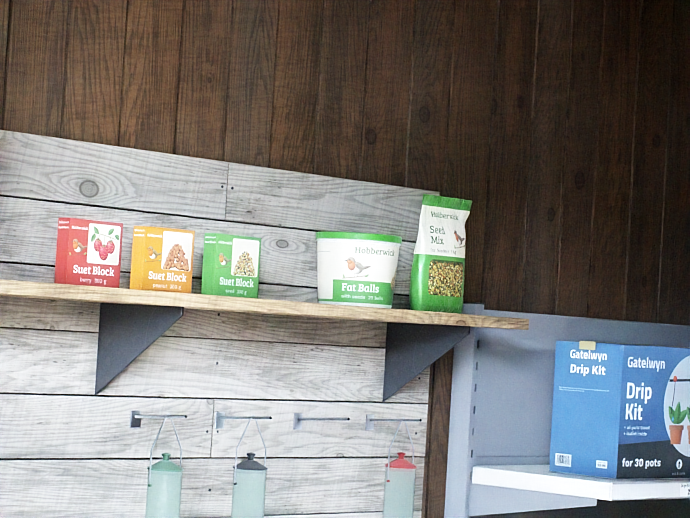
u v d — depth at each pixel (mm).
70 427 3637
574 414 4320
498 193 4556
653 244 5004
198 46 3883
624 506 4864
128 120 3757
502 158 4564
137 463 3756
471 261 4492
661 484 4256
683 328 5038
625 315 4922
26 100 3583
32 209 3567
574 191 4765
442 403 4426
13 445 3545
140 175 3750
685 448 4388
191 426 3853
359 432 4198
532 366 4594
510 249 4590
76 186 3639
